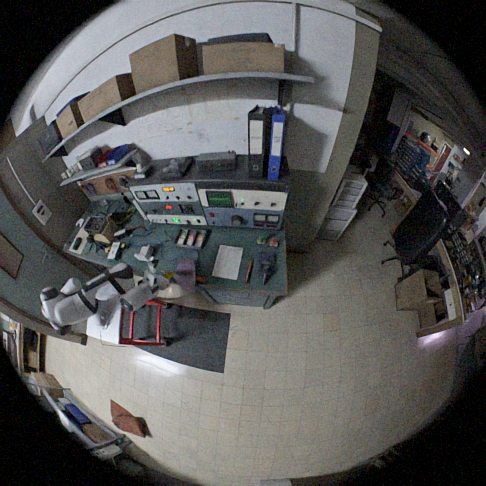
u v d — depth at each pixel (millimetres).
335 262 1821
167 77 389
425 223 999
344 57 354
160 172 834
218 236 1029
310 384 1028
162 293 1611
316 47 353
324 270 1766
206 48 292
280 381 1080
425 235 1006
